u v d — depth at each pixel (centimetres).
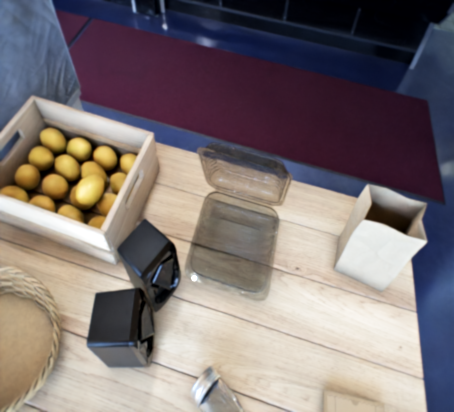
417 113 246.3
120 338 55.7
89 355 67.7
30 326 69.5
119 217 74.0
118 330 56.4
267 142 222.7
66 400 63.3
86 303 73.1
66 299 73.4
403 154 223.5
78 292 74.3
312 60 275.4
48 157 87.1
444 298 172.0
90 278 76.2
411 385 67.9
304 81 259.1
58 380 65.0
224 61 267.2
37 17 96.8
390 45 267.7
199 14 299.7
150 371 66.7
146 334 60.8
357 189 206.6
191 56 268.4
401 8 234.5
